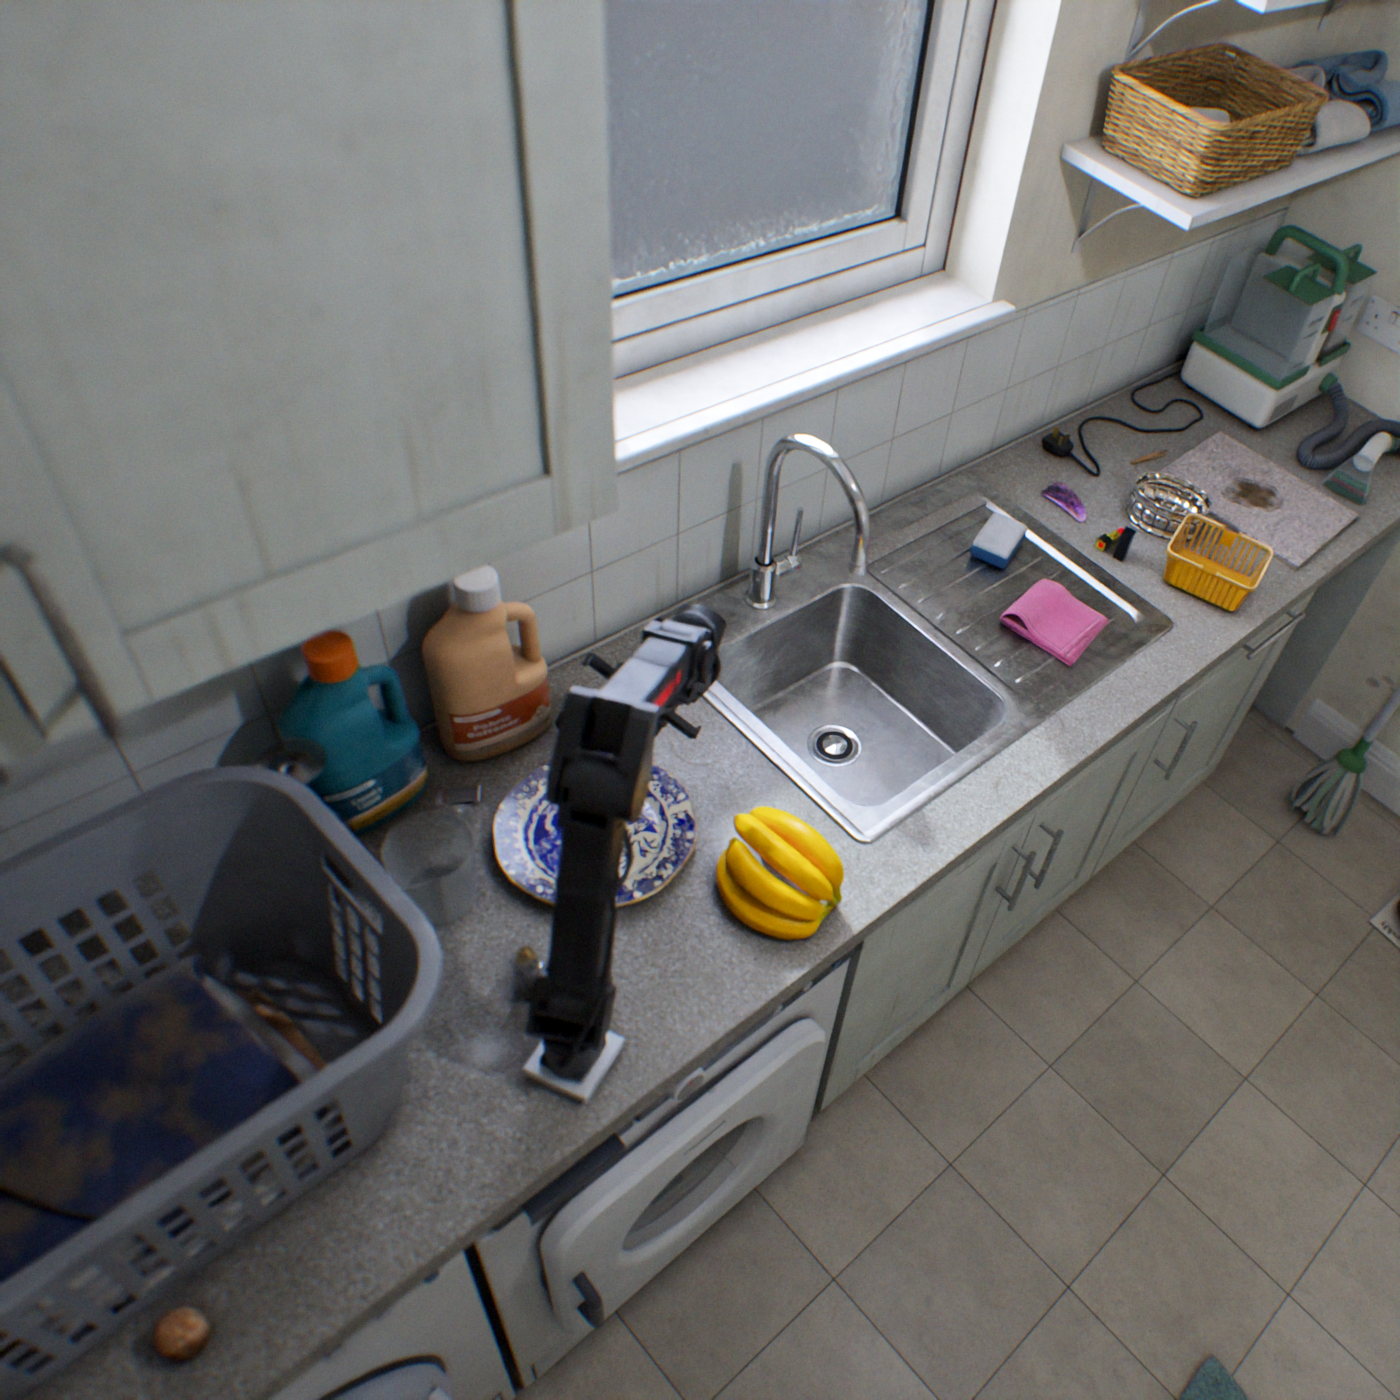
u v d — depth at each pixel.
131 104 0.666
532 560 1.561
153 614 0.871
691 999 1.412
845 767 1.913
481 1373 1.661
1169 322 2.504
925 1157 2.266
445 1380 1.484
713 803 1.608
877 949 1.764
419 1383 1.414
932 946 2.014
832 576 1.955
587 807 1.126
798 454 1.842
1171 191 1.804
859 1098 2.320
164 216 0.713
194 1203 1.011
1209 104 2.013
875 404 1.909
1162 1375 2.087
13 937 1.110
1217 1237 2.271
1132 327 2.395
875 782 1.904
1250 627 2.077
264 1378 1.084
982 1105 2.358
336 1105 1.183
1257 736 3.213
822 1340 2.021
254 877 1.263
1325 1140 2.450
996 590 2.020
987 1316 2.097
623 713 1.131
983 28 1.732
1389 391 2.620
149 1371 1.072
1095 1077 2.446
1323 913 2.848
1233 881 2.861
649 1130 1.569
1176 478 2.230
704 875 1.529
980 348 2.032
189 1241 1.084
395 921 1.130
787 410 1.754
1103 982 2.602
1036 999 2.542
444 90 0.788
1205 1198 2.318
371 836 1.475
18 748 0.850
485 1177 1.235
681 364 1.689
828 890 1.476
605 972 1.215
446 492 0.998
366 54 0.739
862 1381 1.991
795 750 1.916
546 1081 1.300
